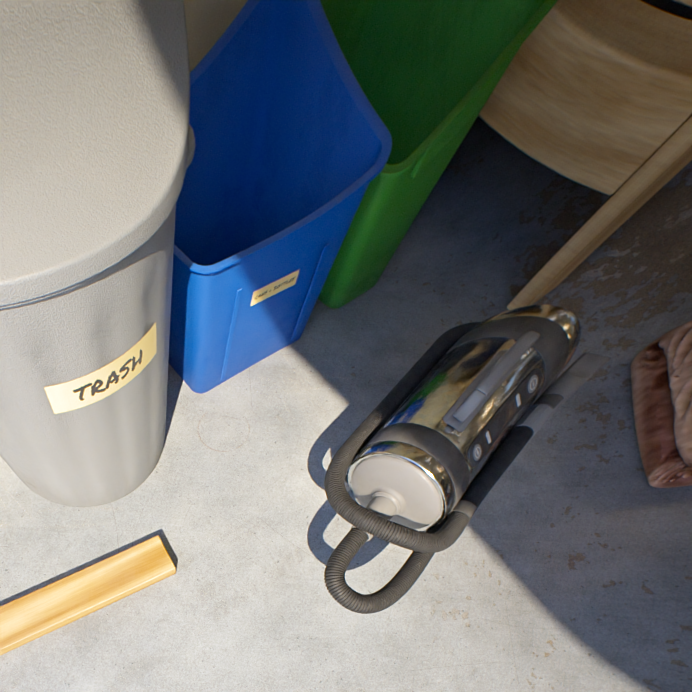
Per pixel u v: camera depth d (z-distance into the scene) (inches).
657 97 37.52
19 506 39.75
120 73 18.27
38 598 35.80
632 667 34.52
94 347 22.46
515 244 46.06
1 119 17.43
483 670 34.73
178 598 37.03
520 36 34.01
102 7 18.49
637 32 38.18
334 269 40.91
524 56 40.25
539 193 47.10
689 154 38.41
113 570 36.29
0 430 28.46
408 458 28.61
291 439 40.83
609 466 39.22
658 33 37.95
